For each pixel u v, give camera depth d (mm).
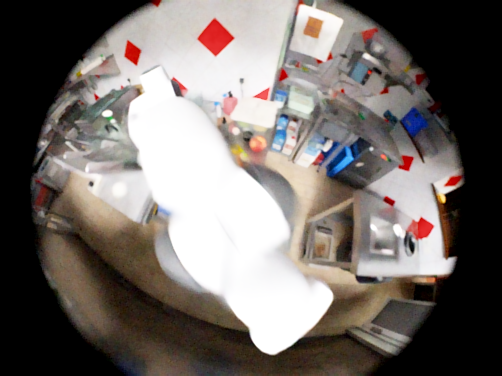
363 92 999
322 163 1764
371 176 1395
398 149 1052
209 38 477
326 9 382
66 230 859
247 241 139
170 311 891
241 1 252
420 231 638
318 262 952
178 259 124
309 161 1653
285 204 149
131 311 605
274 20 336
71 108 550
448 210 800
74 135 742
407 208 859
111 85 768
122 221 1267
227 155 125
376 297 1119
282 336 157
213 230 126
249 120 699
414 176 804
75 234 949
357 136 1084
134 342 356
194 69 700
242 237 137
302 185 1677
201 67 682
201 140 100
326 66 948
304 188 1663
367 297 1130
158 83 225
